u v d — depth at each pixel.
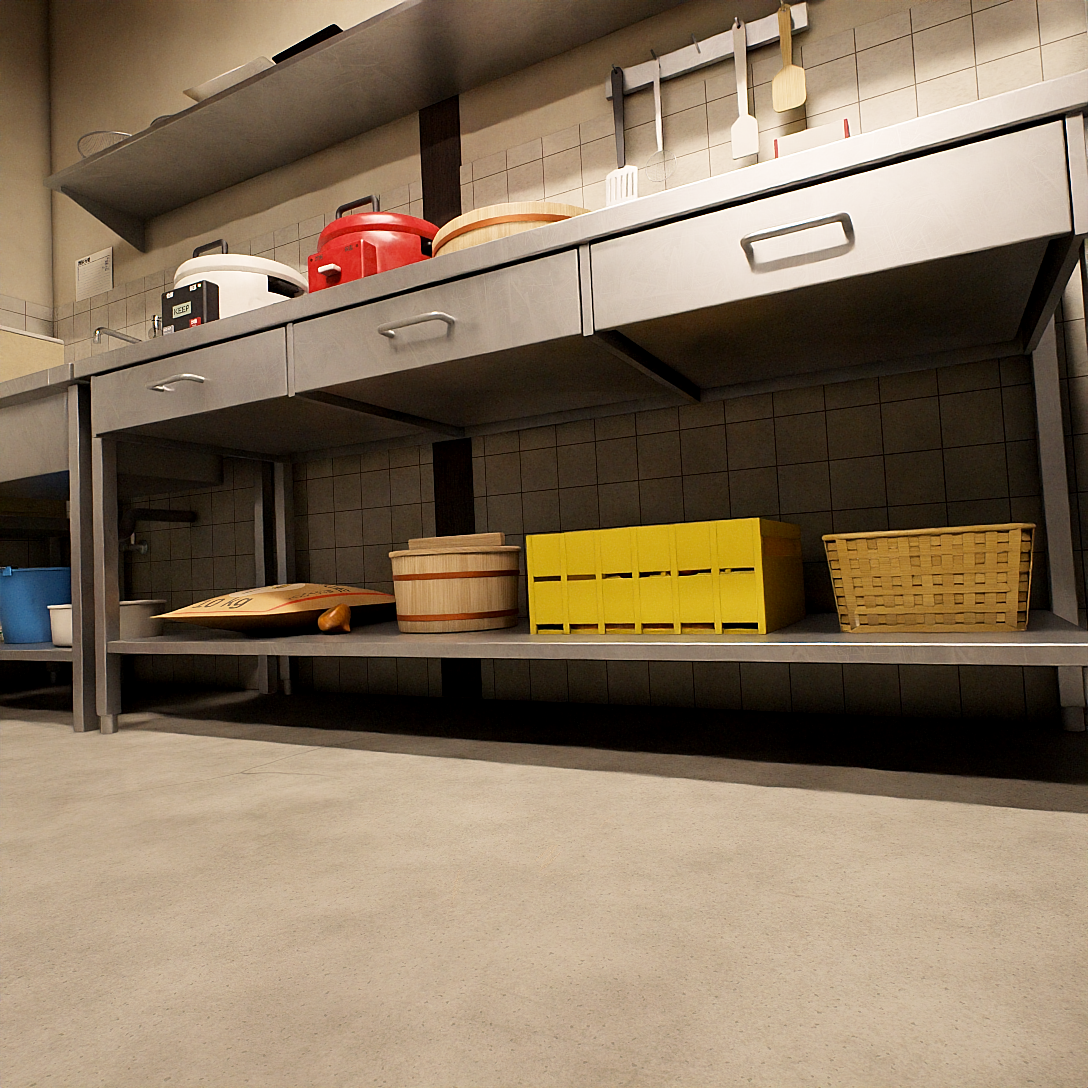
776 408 1.534
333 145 2.121
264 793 1.103
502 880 0.749
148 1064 0.485
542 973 0.572
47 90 2.775
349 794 1.077
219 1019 0.531
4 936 0.677
